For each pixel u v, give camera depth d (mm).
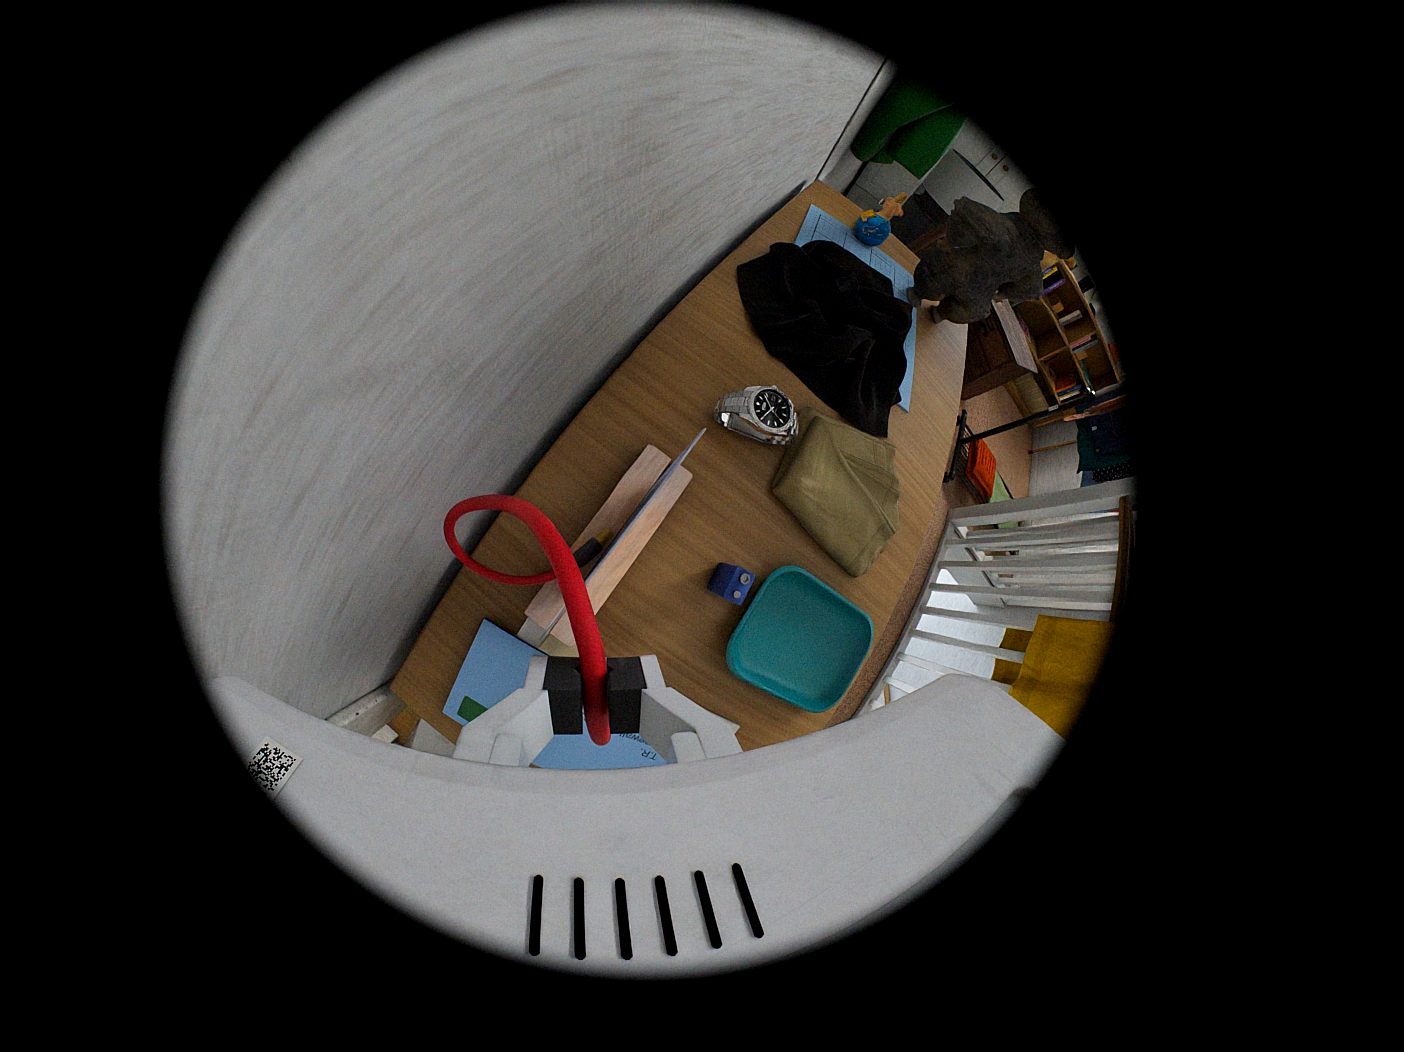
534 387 219
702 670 269
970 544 1027
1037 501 728
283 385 57
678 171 154
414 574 213
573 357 241
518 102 54
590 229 142
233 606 58
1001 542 858
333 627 136
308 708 126
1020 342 854
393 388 106
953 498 1258
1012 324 866
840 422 311
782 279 321
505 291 128
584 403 337
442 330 111
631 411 296
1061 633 415
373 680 223
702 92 98
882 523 288
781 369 320
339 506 108
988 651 676
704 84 93
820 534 284
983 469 1124
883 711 51
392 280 74
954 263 259
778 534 294
